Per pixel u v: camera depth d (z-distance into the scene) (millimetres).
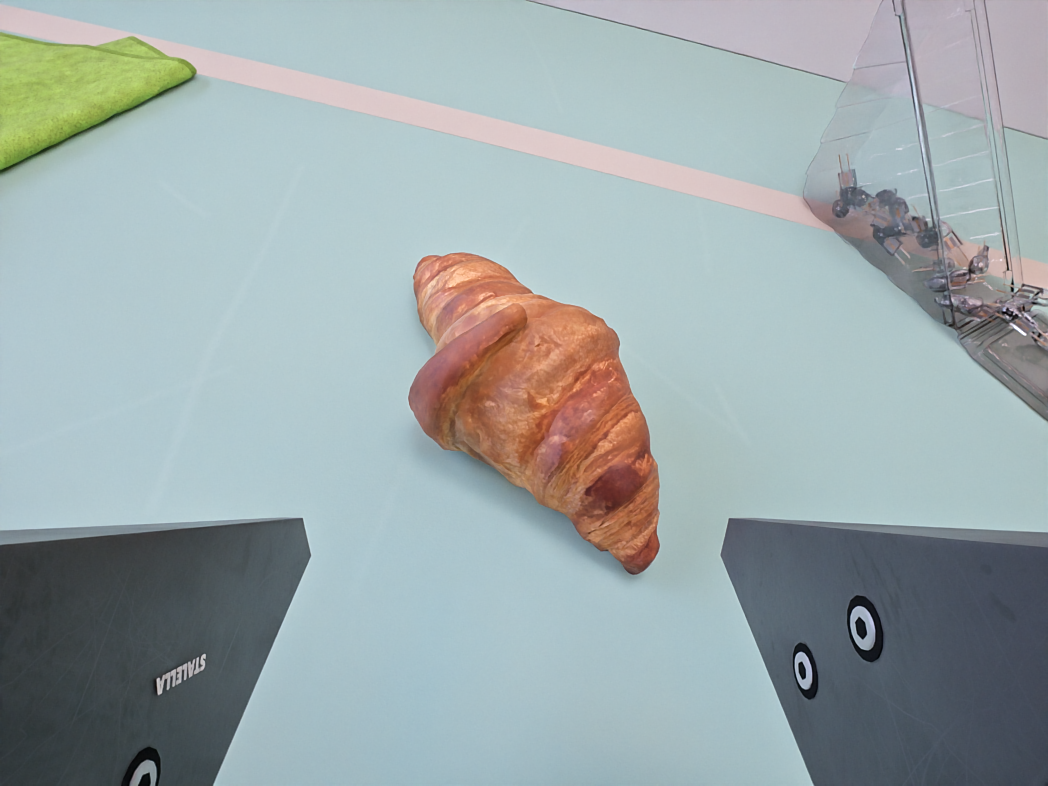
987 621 58
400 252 289
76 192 281
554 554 205
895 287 336
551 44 470
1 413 205
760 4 489
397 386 239
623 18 518
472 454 207
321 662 173
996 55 480
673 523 220
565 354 193
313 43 411
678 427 248
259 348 240
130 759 69
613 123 404
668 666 187
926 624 66
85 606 62
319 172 319
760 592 113
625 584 202
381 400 234
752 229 349
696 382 266
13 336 225
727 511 226
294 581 123
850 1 475
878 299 326
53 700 58
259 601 106
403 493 211
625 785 165
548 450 190
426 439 226
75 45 354
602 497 189
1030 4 450
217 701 90
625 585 202
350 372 240
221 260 267
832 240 356
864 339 303
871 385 282
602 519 191
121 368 224
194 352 234
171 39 386
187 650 82
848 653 82
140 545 72
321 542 195
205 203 290
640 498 192
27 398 210
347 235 291
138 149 308
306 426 221
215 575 90
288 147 329
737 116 441
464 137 363
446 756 163
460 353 187
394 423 228
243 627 99
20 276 244
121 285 249
